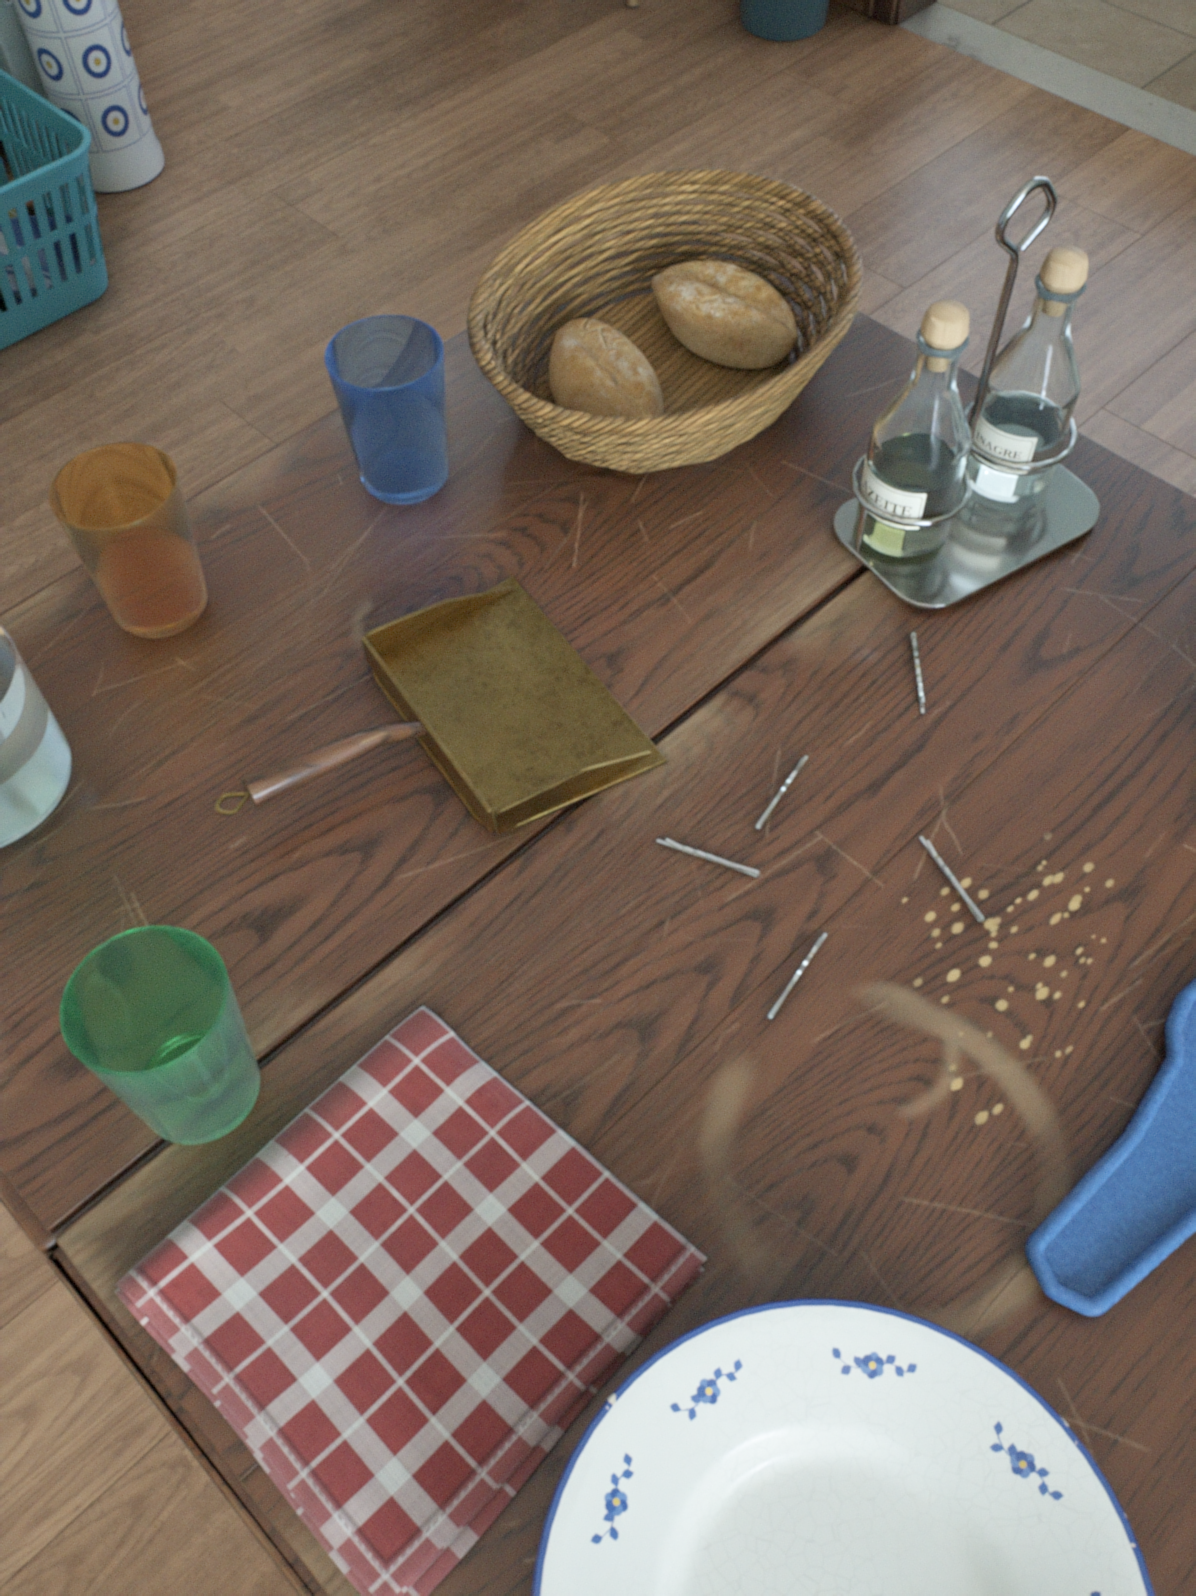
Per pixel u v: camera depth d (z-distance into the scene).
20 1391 1.320
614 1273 0.626
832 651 0.835
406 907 0.741
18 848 0.767
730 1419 0.554
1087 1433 0.589
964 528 0.880
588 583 0.870
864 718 0.806
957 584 0.853
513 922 0.734
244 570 0.883
